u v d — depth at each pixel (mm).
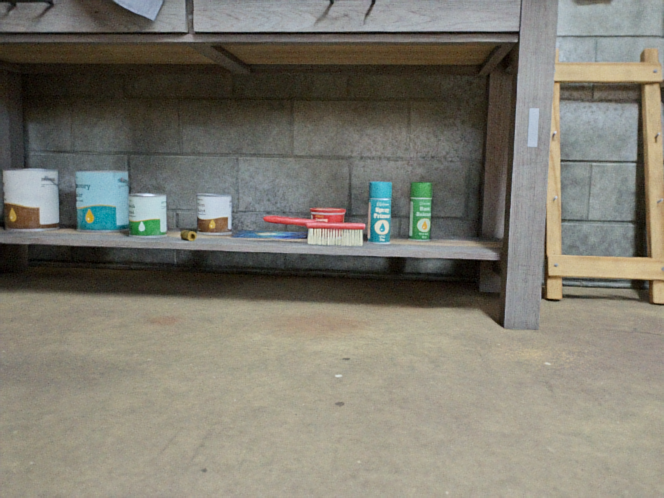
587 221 2162
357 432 940
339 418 991
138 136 2286
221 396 1076
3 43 1673
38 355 1286
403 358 1316
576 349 1410
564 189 2152
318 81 2195
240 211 2285
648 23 2061
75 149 2317
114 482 777
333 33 1570
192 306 1766
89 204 1932
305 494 758
